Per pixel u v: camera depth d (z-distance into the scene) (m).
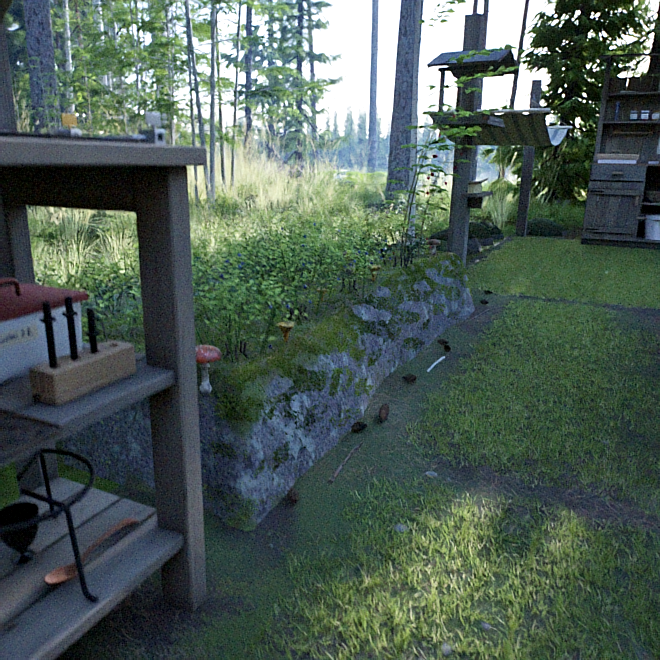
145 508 1.092
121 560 0.951
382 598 1.100
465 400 2.029
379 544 1.261
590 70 7.986
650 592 1.122
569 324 2.989
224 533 1.289
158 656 0.968
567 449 1.679
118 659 0.961
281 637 1.011
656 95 5.740
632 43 9.266
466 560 1.215
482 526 1.329
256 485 1.343
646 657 0.983
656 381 2.242
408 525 1.329
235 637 1.008
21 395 0.828
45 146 0.637
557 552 1.245
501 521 1.337
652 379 2.262
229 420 1.362
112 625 1.030
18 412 0.773
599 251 5.471
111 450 1.486
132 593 1.106
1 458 0.644
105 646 0.986
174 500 1.007
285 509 1.381
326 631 1.025
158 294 0.911
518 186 9.024
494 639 1.014
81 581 0.859
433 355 2.496
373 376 2.090
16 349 0.875
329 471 1.553
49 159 0.644
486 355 2.470
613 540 1.286
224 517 1.338
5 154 0.597
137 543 0.993
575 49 8.490
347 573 1.168
